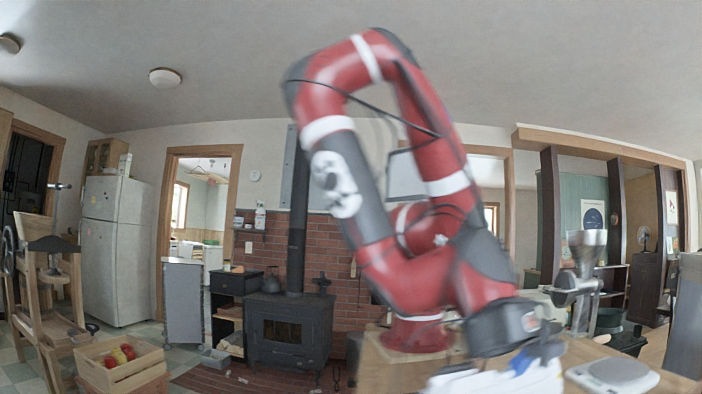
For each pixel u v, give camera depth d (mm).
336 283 2841
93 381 779
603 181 2938
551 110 2352
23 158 2929
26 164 3030
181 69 1986
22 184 2958
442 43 1697
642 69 1305
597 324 1524
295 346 2106
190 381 1768
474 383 270
